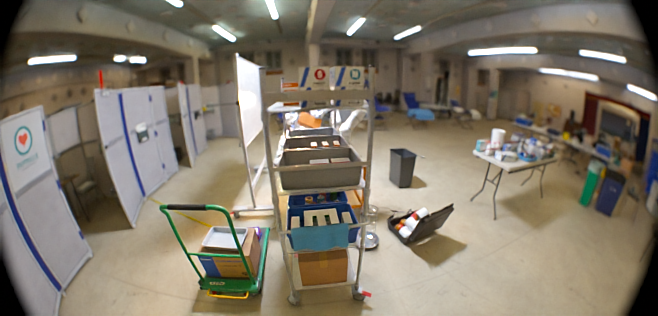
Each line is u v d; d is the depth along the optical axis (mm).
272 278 1402
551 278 826
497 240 1526
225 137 6081
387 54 10583
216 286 1101
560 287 683
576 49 2811
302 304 1186
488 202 2200
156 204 2266
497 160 1727
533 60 5853
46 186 570
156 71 8861
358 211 2304
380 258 1594
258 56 9678
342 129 1982
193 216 2116
